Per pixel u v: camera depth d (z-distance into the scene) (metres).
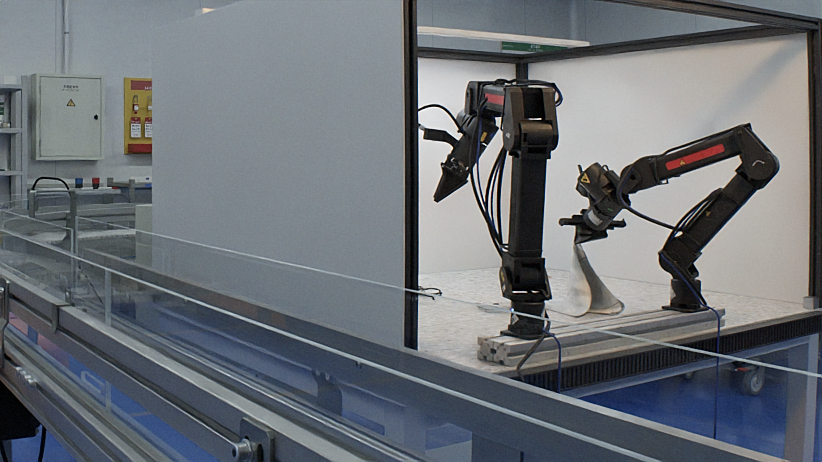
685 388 3.891
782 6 6.160
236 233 1.840
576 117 2.601
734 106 2.130
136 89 6.248
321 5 1.558
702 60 2.213
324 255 1.546
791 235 1.988
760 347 1.797
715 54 2.178
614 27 7.615
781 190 2.013
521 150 1.507
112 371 0.856
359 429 0.863
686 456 0.517
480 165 2.721
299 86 1.623
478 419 0.691
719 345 1.667
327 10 1.541
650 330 1.641
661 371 1.643
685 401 3.684
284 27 1.671
